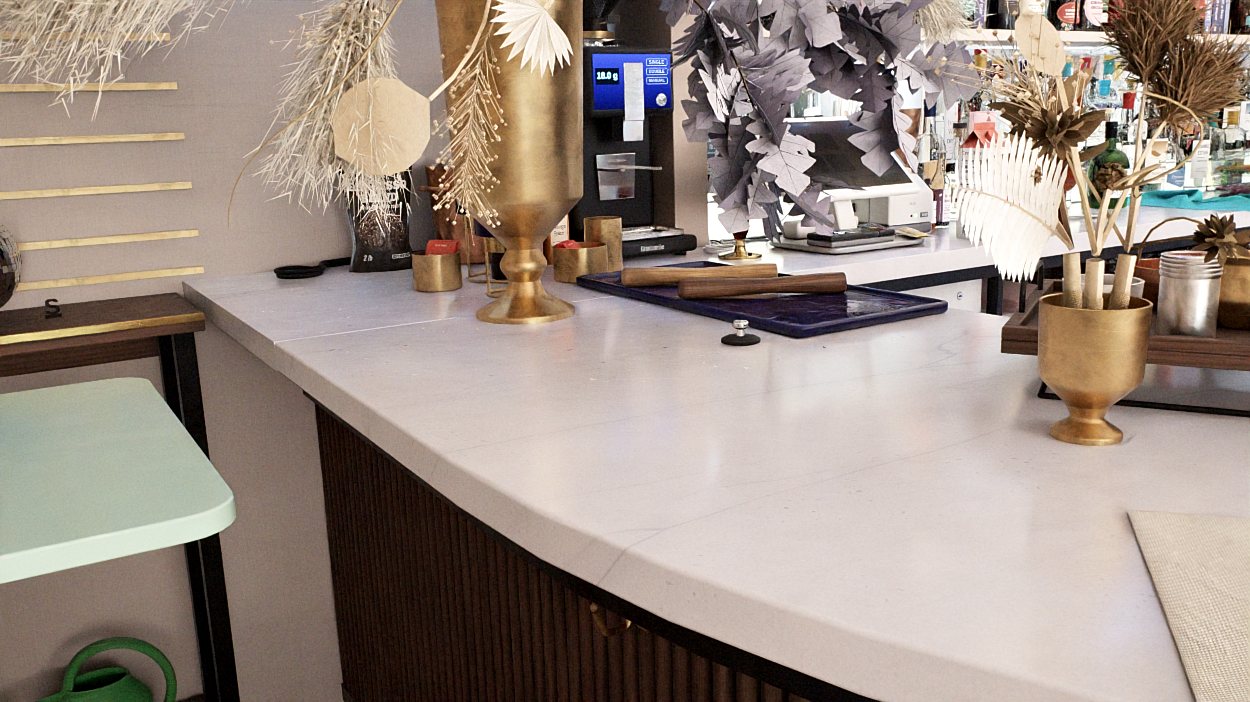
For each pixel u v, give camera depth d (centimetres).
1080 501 72.2
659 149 214.3
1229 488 73.7
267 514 209.4
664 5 140.3
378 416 100.8
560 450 87.1
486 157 135.1
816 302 145.9
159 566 200.1
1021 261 80.1
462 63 122.7
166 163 188.7
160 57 185.3
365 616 200.7
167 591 201.6
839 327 129.3
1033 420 91.0
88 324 163.1
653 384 107.5
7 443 118.6
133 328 164.7
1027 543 65.6
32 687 191.8
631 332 133.7
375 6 120.1
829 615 57.1
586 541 70.3
